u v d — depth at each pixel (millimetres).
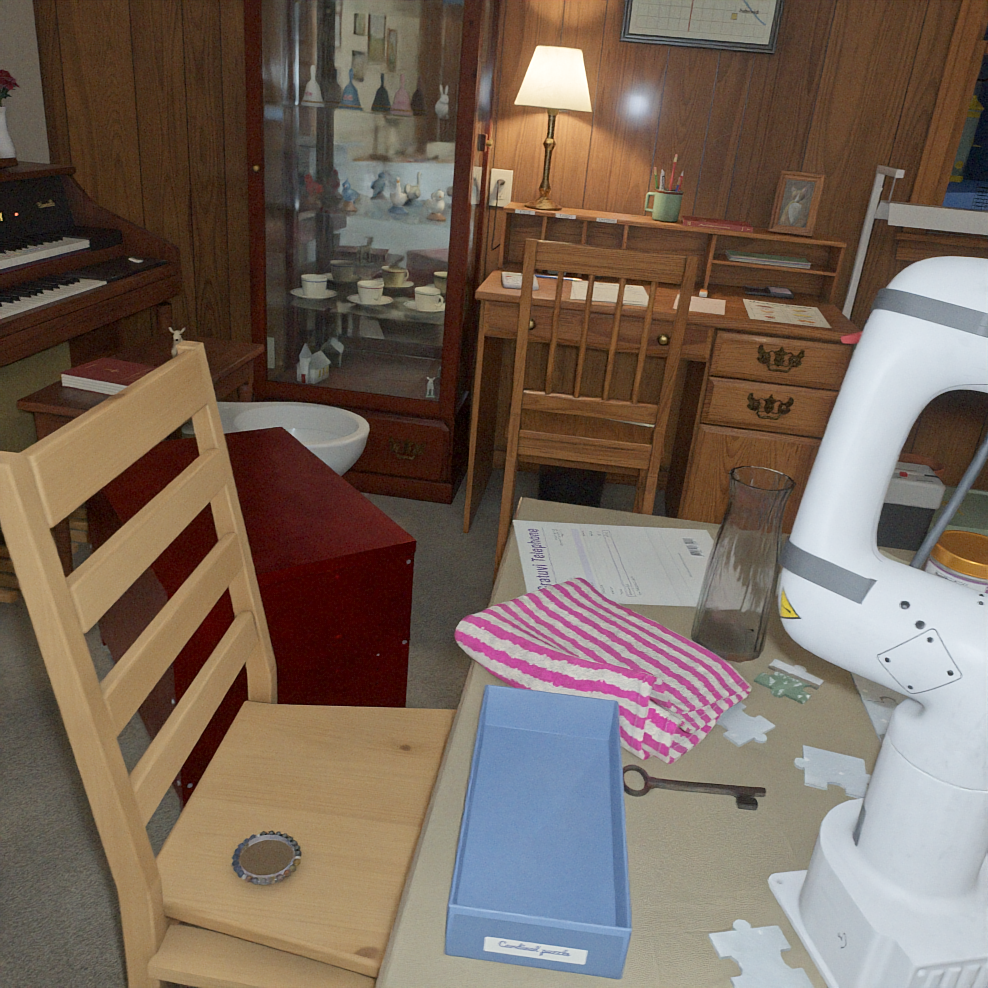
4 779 1702
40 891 1481
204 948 948
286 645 1536
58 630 782
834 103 2721
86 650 817
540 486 3113
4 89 2596
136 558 908
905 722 587
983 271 547
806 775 819
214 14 2875
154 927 923
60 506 784
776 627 1061
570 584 1047
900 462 2656
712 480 2612
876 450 582
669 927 658
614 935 598
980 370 549
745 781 810
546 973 615
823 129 2752
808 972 633
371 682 1677
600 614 995
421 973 607
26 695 1930
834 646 589
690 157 2837
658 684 812
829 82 2701
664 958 633
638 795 776
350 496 1751
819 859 643
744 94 2746
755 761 836
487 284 2580
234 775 1129
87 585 819
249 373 2639
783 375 2465
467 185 2594
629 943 642
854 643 578
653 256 2129
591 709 830
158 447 1895
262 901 960
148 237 2771
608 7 2708
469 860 696
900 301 562
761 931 658
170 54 2941
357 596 1581
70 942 1400
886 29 2627
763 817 770
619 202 2919
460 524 2875
